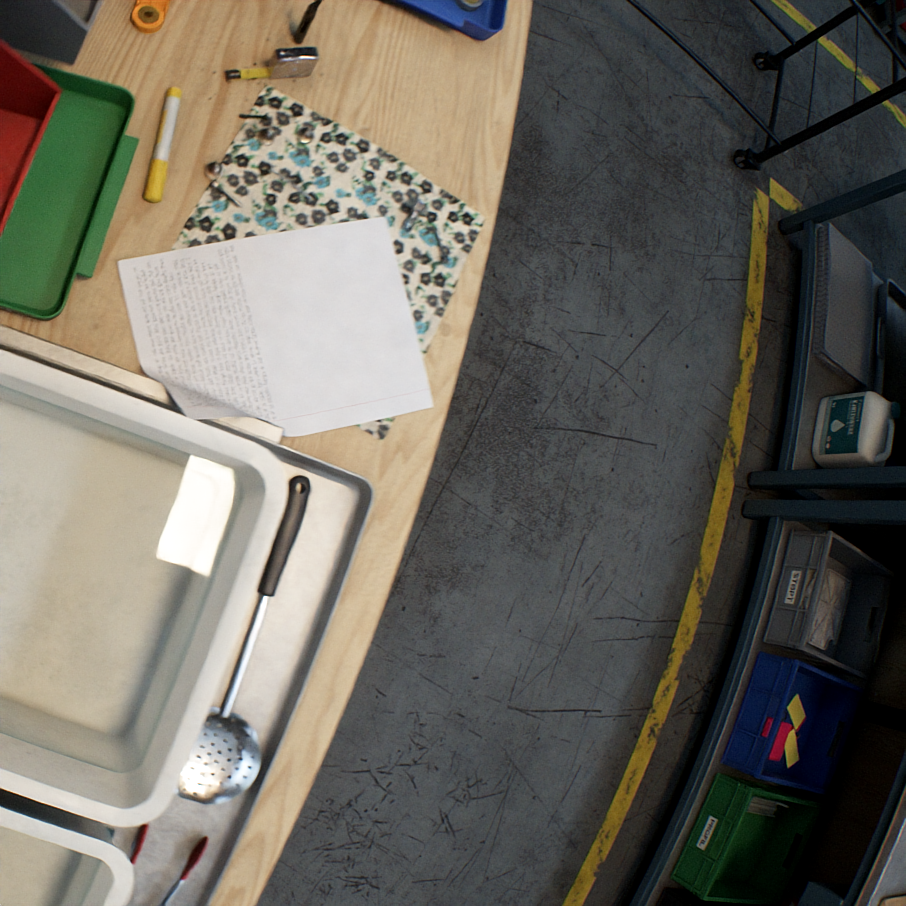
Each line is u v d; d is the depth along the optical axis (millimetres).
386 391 835
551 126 1770
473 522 1734
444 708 1719
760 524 1740
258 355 835
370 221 841
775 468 1746
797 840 1498
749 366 1754
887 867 817
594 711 1721
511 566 1731
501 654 1724
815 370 1595
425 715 1719
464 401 1743
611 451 1743
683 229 1765
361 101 848
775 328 1760
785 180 1778
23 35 548
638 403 1747
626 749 1717
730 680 1573
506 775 1714
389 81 850
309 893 1702
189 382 833
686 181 1771
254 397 835
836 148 1787
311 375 835
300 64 812
